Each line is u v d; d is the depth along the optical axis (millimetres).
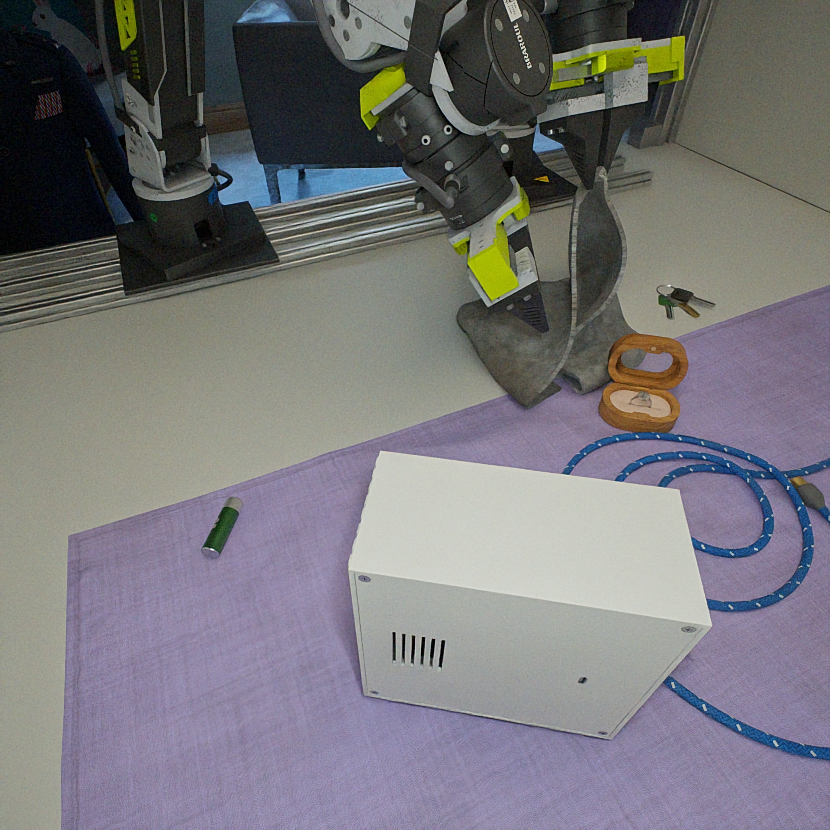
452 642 270
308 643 380
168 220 667
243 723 346
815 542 431
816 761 329
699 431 516
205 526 449
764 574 413
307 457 501
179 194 649
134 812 315
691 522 446
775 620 389
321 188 2609
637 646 243
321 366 591
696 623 221
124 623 393
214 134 3135
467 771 325
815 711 348
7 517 460
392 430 523
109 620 395
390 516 255
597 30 419
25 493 477
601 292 566
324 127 1962
